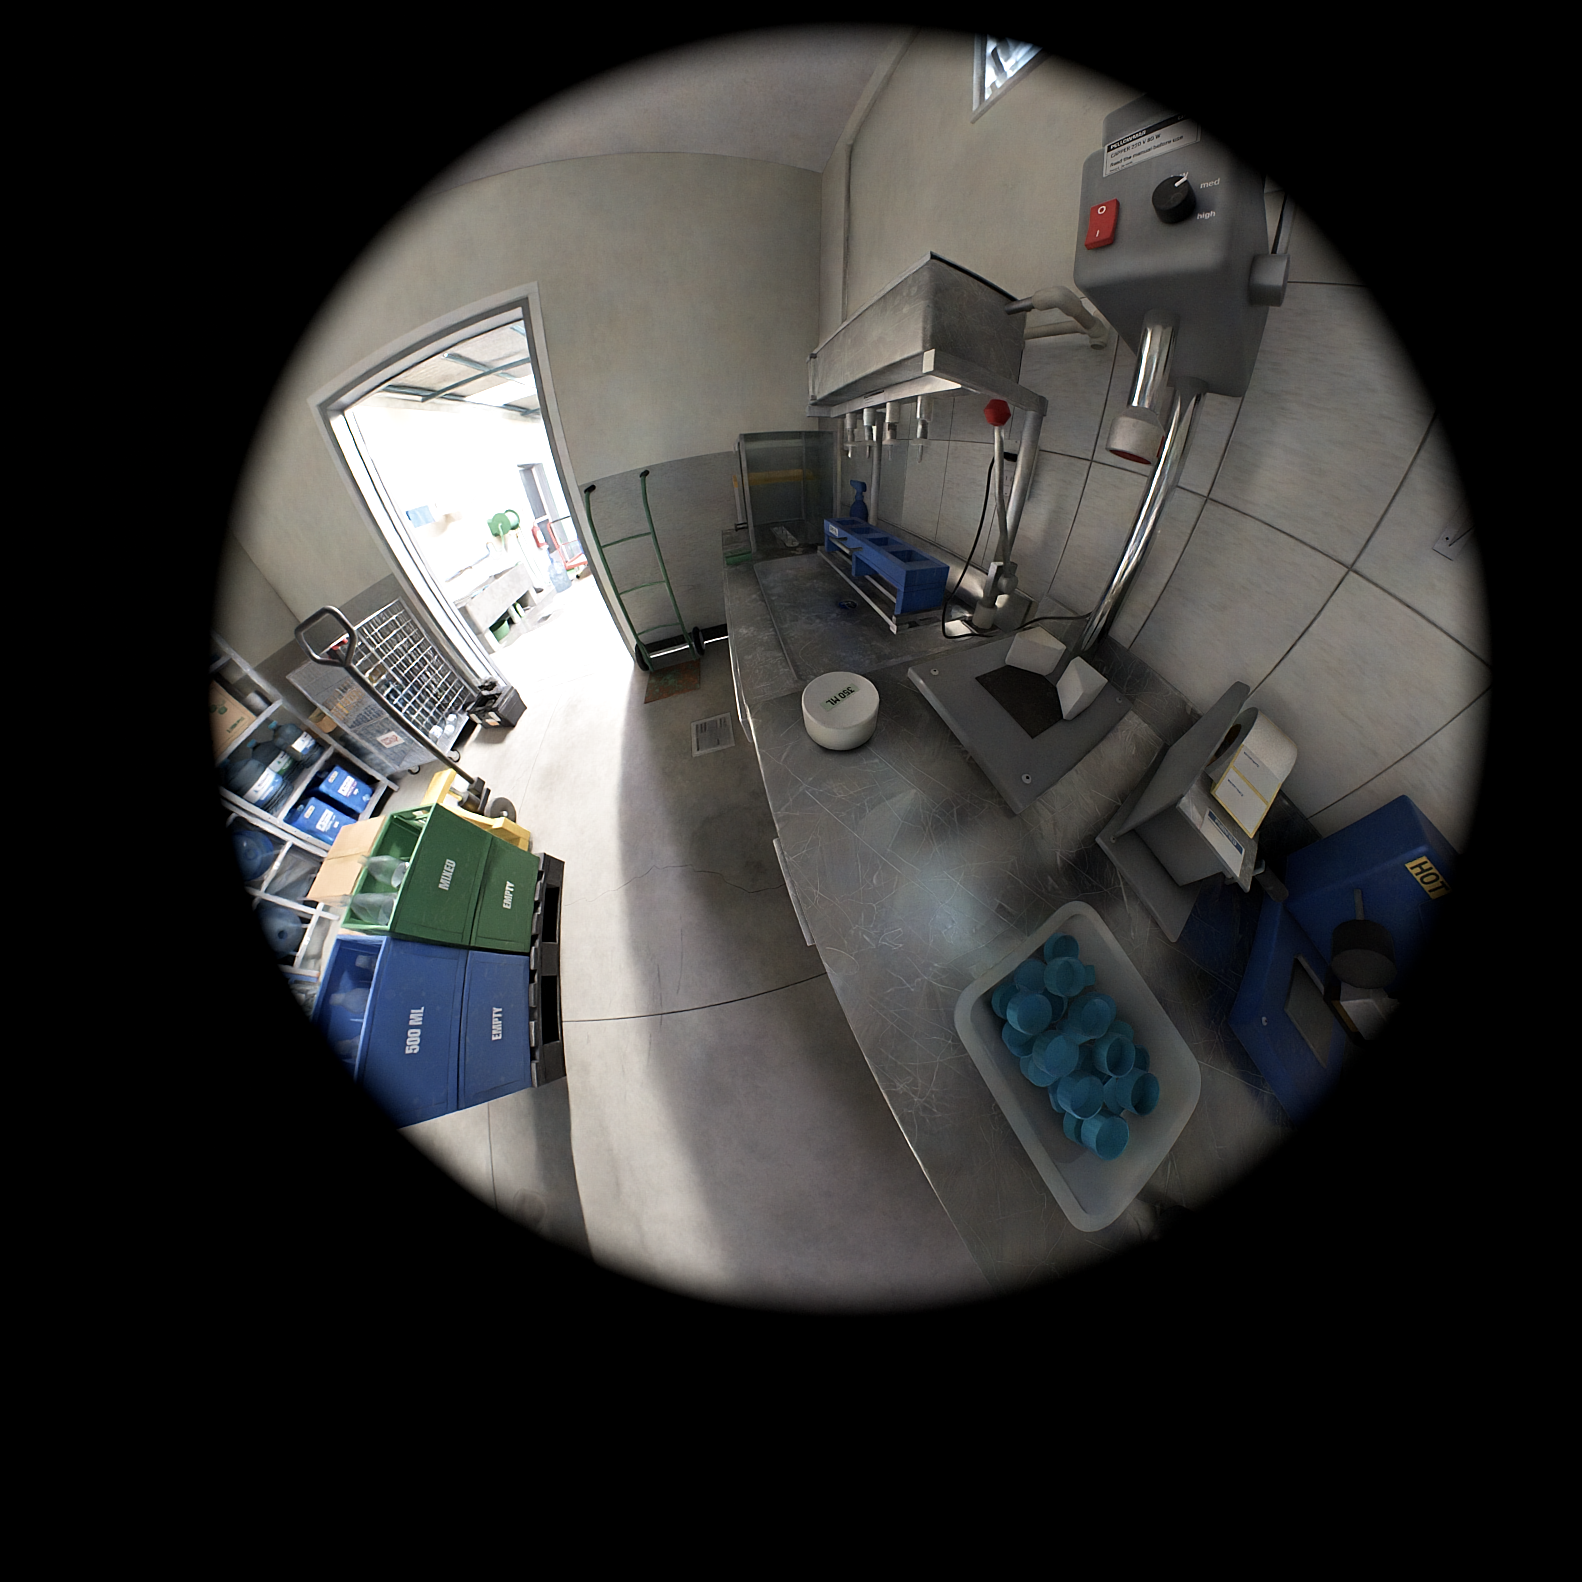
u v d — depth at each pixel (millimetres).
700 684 1566
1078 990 101
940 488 689
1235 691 169
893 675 414
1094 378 242
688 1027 422
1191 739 217
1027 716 329
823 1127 243
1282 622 132
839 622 705
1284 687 137
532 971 338
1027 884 197
